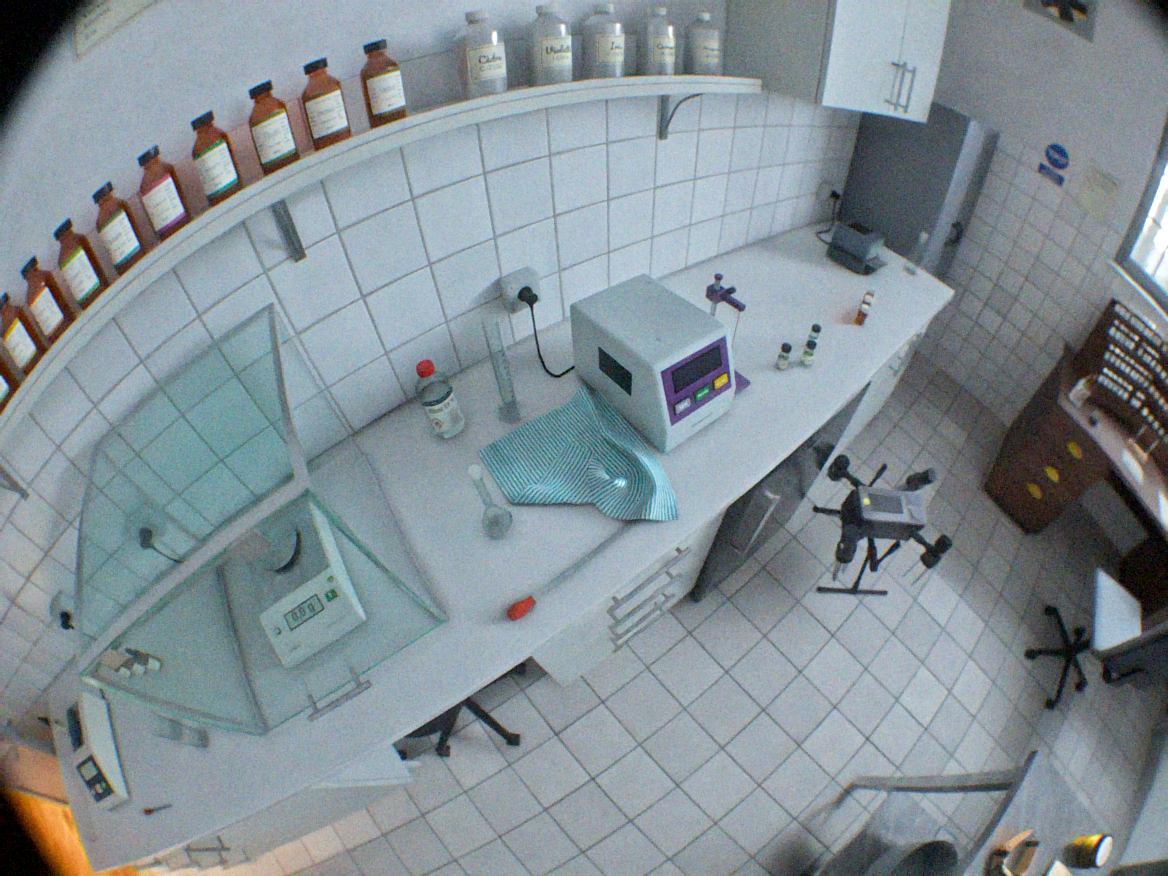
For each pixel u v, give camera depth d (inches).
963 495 72.87
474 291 35.72
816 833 41.09
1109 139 27.79
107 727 14.48
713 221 48.77
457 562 29.40
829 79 26.08
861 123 50.85
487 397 38.55
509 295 36.37
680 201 43.30
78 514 16.41
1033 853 12.03
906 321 47.36
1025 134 44.36
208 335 21.15
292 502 13.22
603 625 40.06
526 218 33.91
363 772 32.84
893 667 54.89
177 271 16.75
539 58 20.19
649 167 37.59
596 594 28.29
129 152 9.08
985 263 70.31
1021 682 49.08
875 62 26.96
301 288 24.83
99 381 15.05
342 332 29.53
